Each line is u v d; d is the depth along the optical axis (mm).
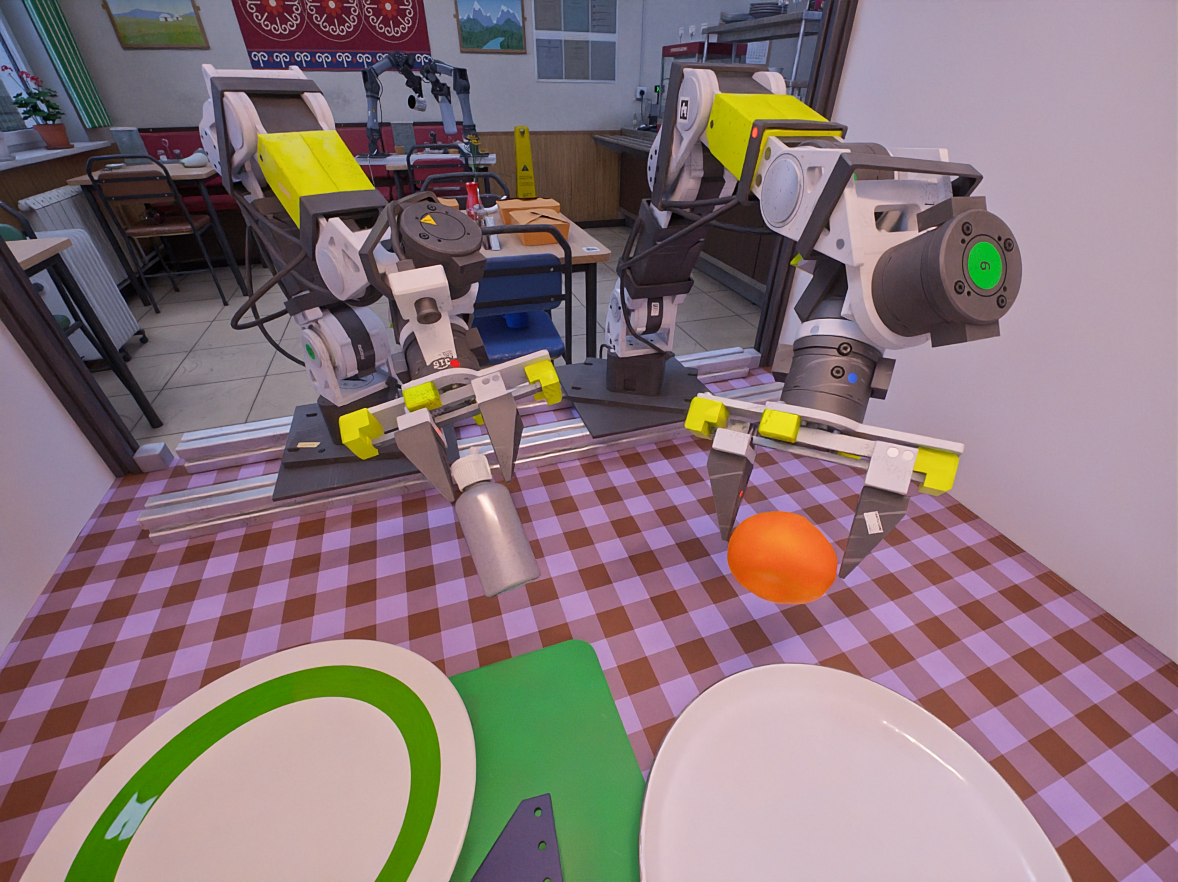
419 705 379
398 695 388
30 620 459
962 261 239
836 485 636
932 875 311
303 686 398
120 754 341
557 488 625
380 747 364
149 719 390
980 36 487
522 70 4098
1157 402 418
